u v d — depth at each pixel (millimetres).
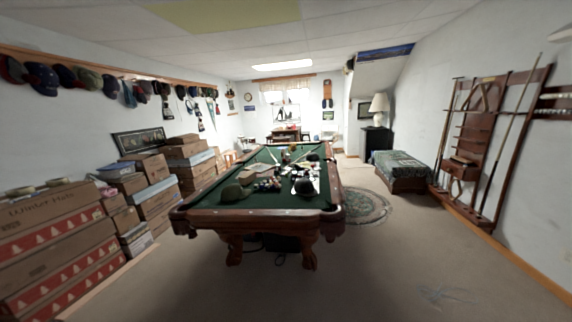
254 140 5609
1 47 1720
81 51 2192
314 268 1728
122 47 2443
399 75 3863
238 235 1784
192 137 3190
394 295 1531
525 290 1573
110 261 1971
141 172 2307
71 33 2064
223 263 1950
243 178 1908
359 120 4636
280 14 1746
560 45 1472
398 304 1470
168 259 2087
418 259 1832
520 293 1551
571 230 1433
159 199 2510
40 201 1559
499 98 1819
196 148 3169
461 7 2134
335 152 5640
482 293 1543
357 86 4144
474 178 2054
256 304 1536
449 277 1660
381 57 3475
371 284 1619
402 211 2560
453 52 2411
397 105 3987
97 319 1607
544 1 1579
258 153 3198
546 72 1512
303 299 1539
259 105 5791
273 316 1445
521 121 1672
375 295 1535
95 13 1663
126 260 2153
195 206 1599
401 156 3304
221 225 1383
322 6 1676
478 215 1961
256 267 1863
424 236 2107
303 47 2795
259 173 2231
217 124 4621
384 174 3253
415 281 1631
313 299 1533
